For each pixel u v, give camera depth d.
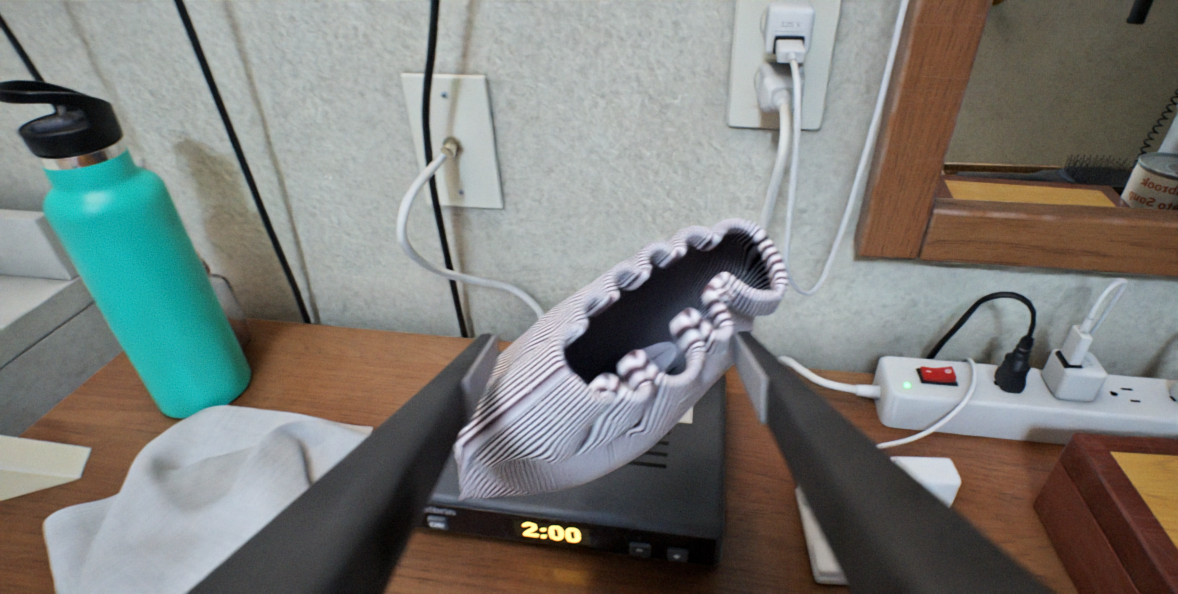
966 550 0.079
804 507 0.432
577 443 0.163
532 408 0.156
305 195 0.573
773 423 0.136
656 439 0.189
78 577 0.394
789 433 0.123
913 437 0.478
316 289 0.635
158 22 0.502
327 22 0.480
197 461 0.470
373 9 0.469
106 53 0.524
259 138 0.547
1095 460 0.383
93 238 0.429
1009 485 0.457
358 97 0.511
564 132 0.500
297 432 0.474
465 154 0.518
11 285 0.627
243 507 0.419
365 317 0.646
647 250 0.168
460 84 0.485
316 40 0.489
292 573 0.076
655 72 0.463
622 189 0.520
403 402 0.538
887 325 0.553
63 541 0.419
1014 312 0.526
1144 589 0.336
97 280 0.447
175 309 0.478
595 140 0.499
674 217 0.527
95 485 0.472
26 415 0.598
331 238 0.596
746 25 0.430
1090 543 0.379
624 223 0.537
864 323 0.555
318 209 0.579
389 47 0.483
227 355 0.528
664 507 0.398
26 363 0.595
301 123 0.532
